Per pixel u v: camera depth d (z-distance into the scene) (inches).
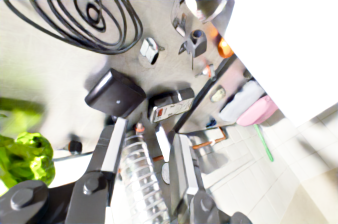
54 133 13.56
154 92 16.06
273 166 47.28
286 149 54.39
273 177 43.57
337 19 5.99
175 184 3.42
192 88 19.07
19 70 8.80
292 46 6.82
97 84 11.06
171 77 15.60
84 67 10.44
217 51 16.07
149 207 15.28
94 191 2.16
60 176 17.52
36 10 7.23
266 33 7.62
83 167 19.24
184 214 2.83
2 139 9.10
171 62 14.05
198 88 19.76
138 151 17.96
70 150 14.62
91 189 2.14
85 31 8.78
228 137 42.30
